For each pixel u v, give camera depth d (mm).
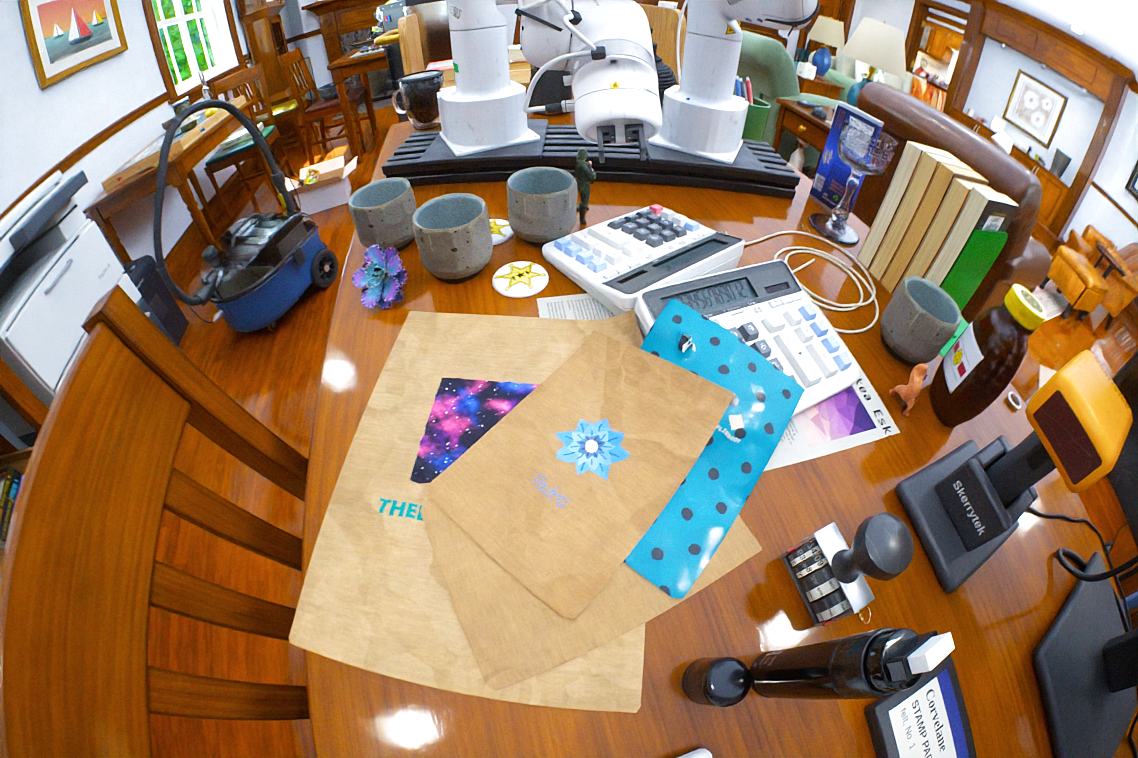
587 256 397
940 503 235
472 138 527
